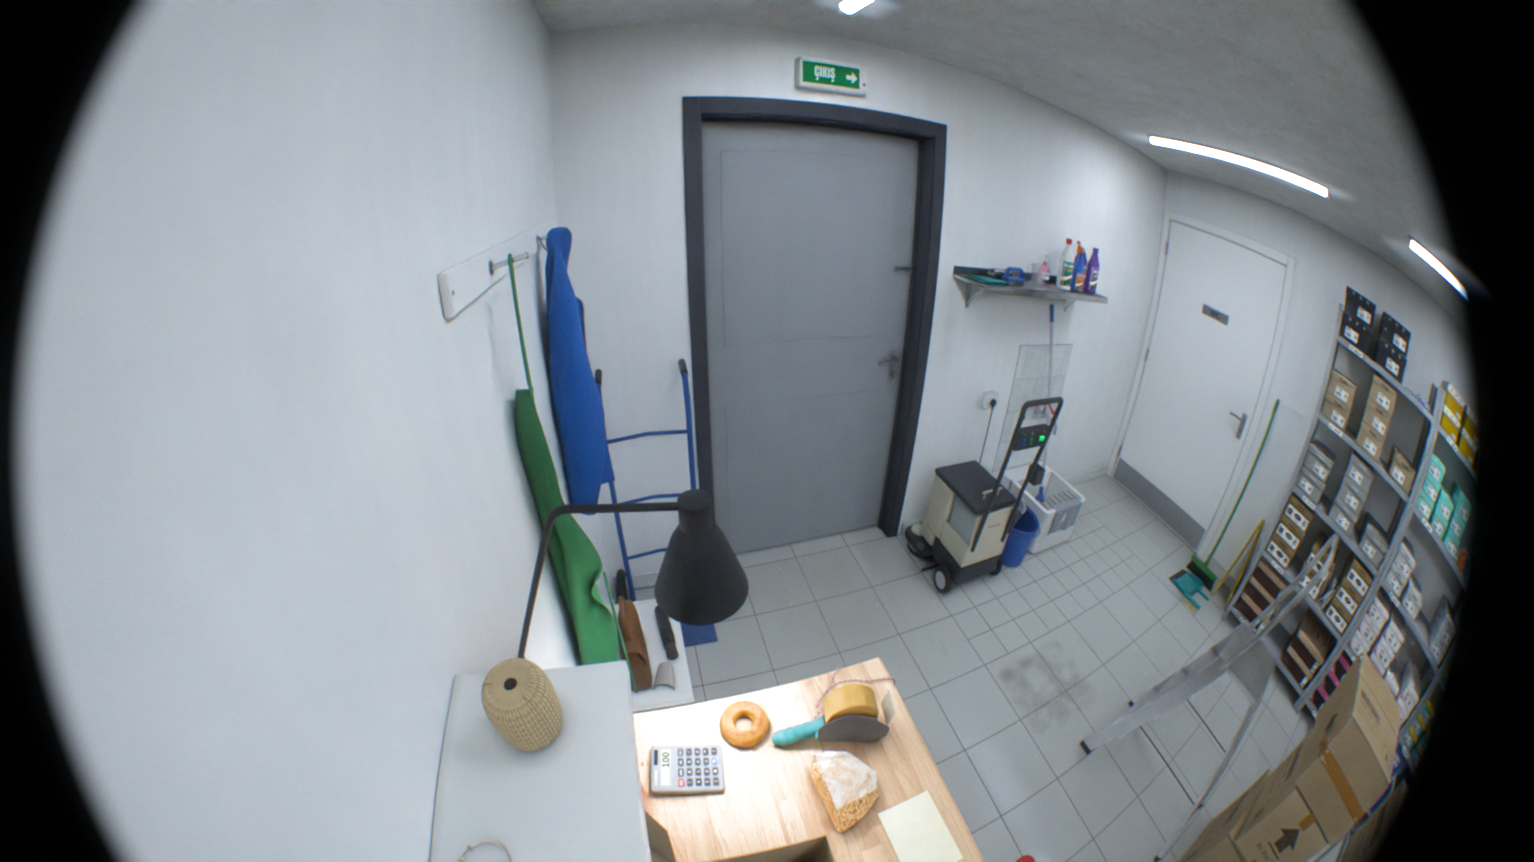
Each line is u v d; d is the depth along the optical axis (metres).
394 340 0.404
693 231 1.691
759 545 2.642
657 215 1.641
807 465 2.468
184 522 0.110
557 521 0.932
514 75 0.836
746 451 2.336
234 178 0.132
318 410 0.265
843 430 2.424
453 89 0.501
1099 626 1.961
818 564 2.553
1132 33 0.651
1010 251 2.058
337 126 0.243
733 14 1.239
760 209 1.820
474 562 0.583
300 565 0.221
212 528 0.135
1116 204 2.064
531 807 0.328
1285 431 1.446
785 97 1.529
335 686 0.229
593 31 1.246
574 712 0.423
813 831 0.686
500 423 0.792
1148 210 2.137
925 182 1.853
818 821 0.703
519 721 0.348
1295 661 1.064
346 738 0.221
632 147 1.498
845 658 2.018
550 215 1.415
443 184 0.518
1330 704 0.386
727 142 1.662
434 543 0.466
